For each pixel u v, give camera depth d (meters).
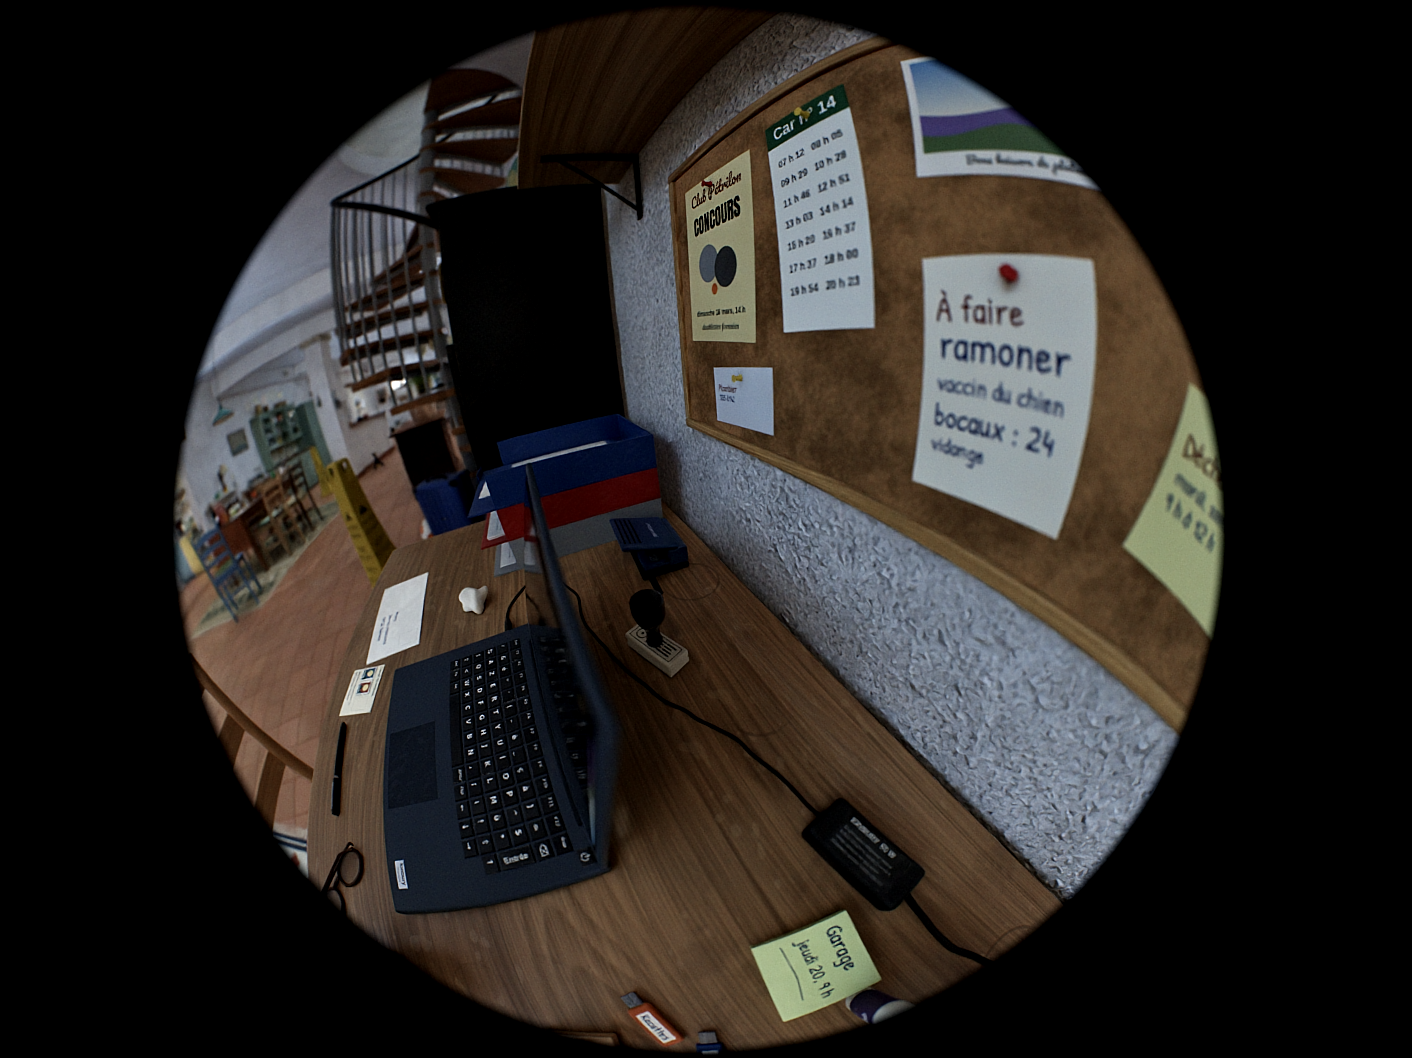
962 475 0.172
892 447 0.217
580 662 0.120
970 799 0.202
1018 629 0.164
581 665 0.119
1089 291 0.066
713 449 0.507
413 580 0.539
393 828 0.165
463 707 0.304
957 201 0.101
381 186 1.112
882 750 0.264
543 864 0.177
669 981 0.104
